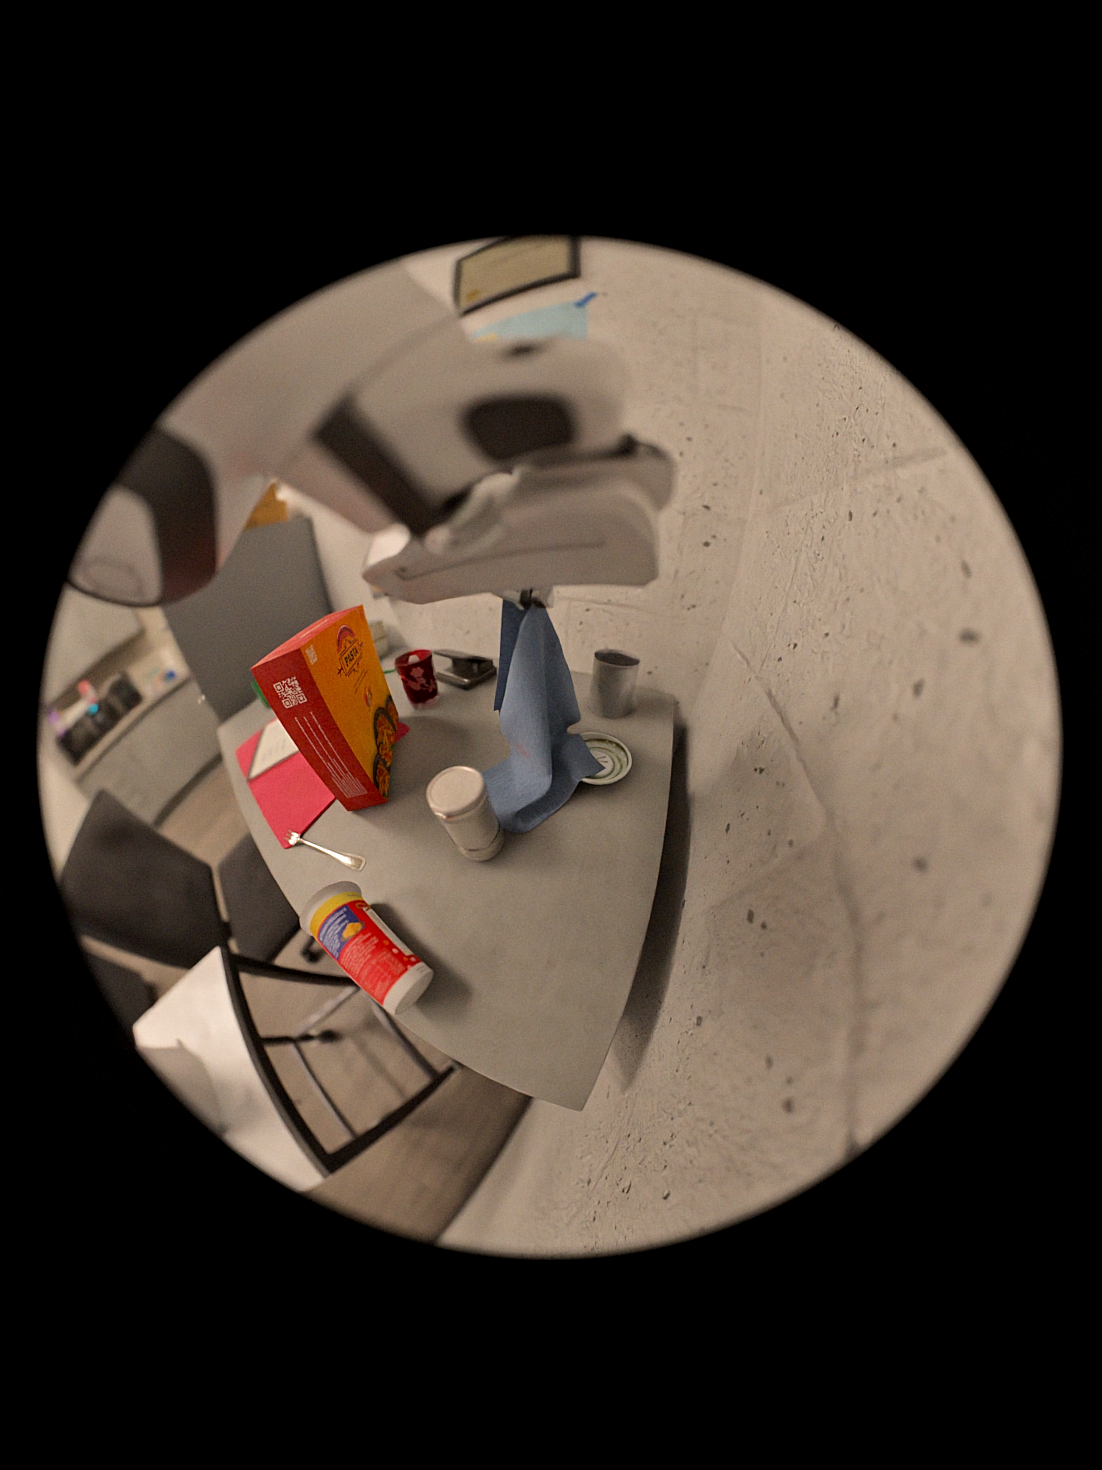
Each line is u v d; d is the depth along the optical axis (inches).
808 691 5.14
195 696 34.00
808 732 4.95
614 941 7.28
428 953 6.67
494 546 4.46
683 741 21.22
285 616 23.02
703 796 12.52
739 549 11.23
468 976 6.25
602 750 14.08
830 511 2.98
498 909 8.16
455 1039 4.56
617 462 2.40
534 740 10.34
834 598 3.77
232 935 9.71
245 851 16.05
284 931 12.32
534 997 5.87
